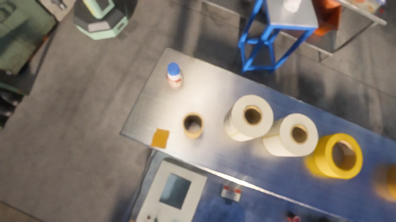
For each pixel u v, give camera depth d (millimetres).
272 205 947
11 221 1419
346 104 2205
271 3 1327
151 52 2036
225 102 501
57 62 1856
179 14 2225
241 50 2057
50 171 1574
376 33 2636
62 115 1721
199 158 452
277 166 472
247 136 379
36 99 1724
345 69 2352
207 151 459
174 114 473
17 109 1672
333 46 2133
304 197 459
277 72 2188
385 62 2500
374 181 497
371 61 2462
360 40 2542
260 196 951
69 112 1739
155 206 726
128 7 2157
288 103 527
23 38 1614
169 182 758
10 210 1440
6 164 1531
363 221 462
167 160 810
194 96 494
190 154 451
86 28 1787
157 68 501
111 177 1639
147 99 474
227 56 2153
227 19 2302
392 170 501
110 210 1563
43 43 1885
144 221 705
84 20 1756
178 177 769
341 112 2164
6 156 1548
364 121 2176
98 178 1620
